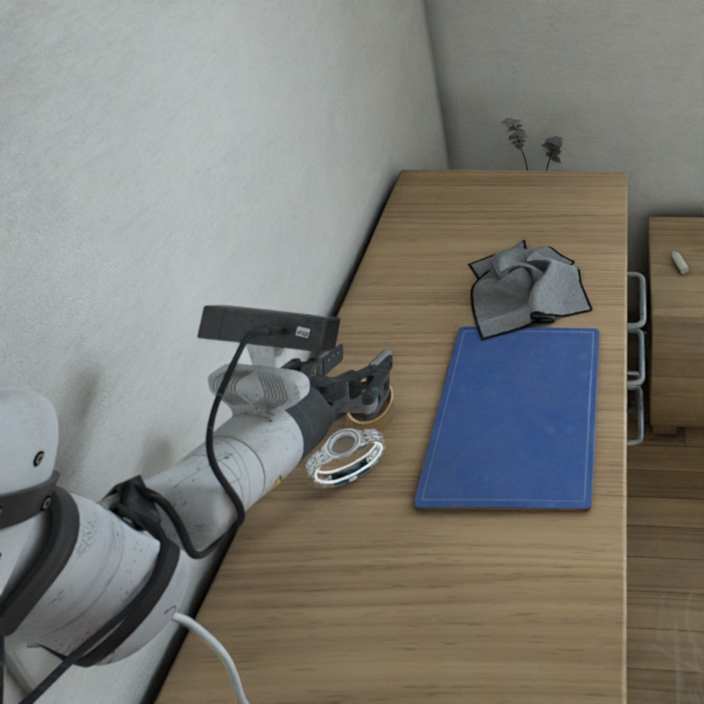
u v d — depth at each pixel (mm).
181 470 693
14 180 662
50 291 700
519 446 1054
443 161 2035
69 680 763
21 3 671
